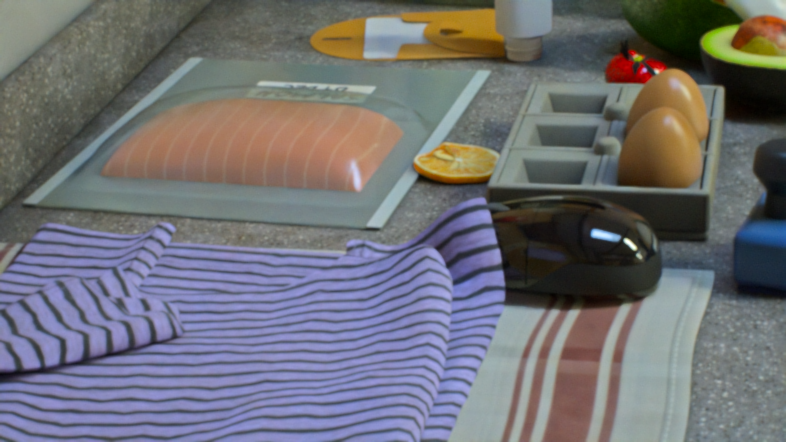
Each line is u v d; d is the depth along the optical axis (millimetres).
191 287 898
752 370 804
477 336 820
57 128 1078
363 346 813
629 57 1089
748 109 1101
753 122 1081
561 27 1265
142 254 917
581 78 1166
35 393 787
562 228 859
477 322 835
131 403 780
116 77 1169
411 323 821
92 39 1126
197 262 923
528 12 1181
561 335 839
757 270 866
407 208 987
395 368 781
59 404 781
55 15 1105
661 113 929
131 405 779
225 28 1298
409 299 841
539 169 978
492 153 1042
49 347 803
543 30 1190
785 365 807
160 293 894
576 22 1273
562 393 789
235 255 927
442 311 827
